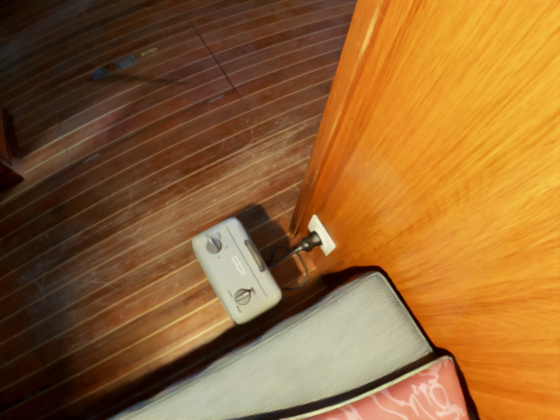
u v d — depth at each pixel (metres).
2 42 1.075
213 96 1.083
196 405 0.396
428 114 0.280
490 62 0.199
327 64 1.198
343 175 0.495
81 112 1.001
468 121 0.243
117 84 1.057
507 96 0.200
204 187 0.966
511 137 0.214
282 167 1.021
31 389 0.692
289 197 0.989
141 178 0.949
